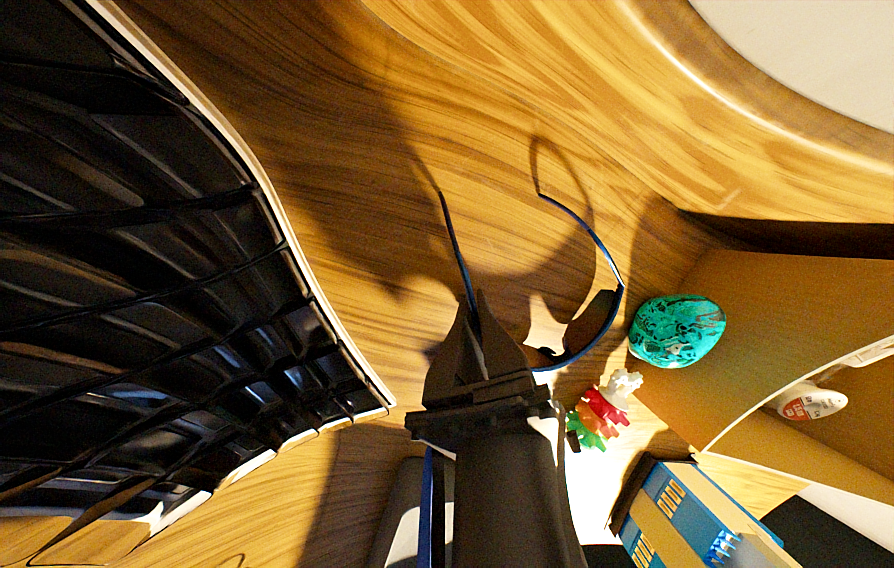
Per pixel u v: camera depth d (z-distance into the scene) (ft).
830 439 1.219
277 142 0.426
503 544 0.253
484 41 0.356
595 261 0.705
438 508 0.344
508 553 0.249
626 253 0.730
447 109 0.485
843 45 0.311
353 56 0.407
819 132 0.392
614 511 1.504
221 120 0.388
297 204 0.479
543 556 0.249
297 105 0.413
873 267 0.645
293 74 0.398
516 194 0.586
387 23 0.399
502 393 0.356
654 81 0.326
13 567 0.615
